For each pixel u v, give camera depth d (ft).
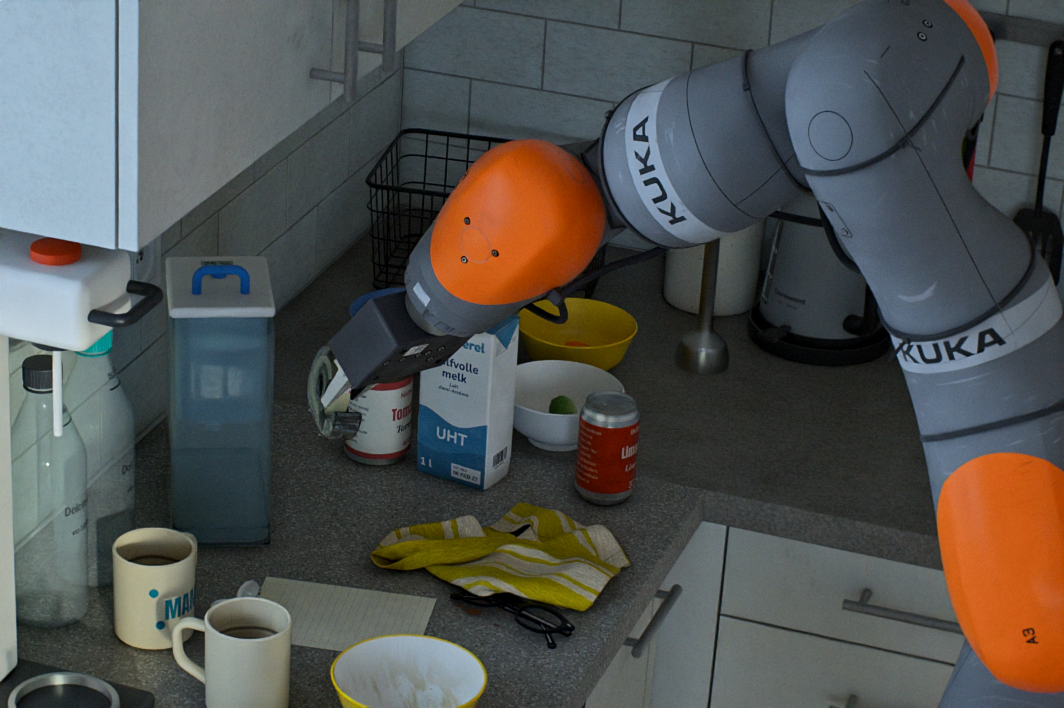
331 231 11.742
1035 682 6.945
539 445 10.296
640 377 10.897
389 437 10.075
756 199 7.170
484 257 7.645
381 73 11.956
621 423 9.749
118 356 9.944
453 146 12.243
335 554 9.491
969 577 6.932
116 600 8.851
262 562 9.418
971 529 6.916
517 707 8.632
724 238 11.303
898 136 6.614
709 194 7.139
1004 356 6.863
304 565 9.412
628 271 11.871
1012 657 6.912
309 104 8.281
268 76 7.942
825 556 10.133
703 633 10.449
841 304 10.999
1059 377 6.912
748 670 10.435
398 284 11.644
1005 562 6.858
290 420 10.426
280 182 11.097
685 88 7.202
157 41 7.192
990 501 6.884
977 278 6.804
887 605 10.112
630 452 9.816
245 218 10.824
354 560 9.458
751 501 9.984
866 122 6.603
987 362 6.869
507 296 7.742
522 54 11.949
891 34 6.678
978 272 6.799
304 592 9.237
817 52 6.729
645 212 7.263
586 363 10.682
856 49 6.658
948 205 6.710
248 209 10.836
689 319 11.431
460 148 12.229
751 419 10.588
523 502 9.896
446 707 8.517
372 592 9.256
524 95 12.018
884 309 6.994
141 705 8.406
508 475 10.084
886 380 10.959
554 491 9.982
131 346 10.034
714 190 7.129
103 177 7.271
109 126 7.206
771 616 10.312
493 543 9.429
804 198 10.931
